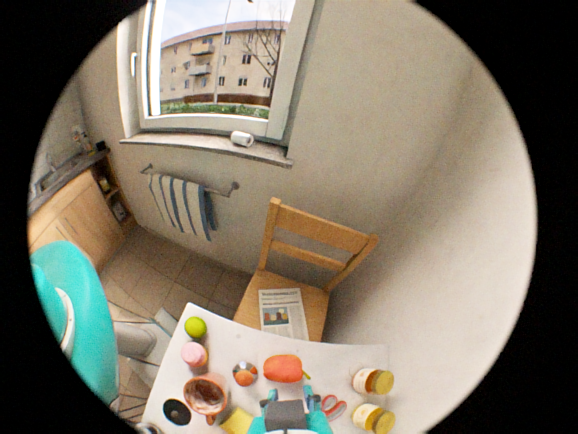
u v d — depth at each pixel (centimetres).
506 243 8.1
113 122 44.9
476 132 14.7
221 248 99.2
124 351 27.4
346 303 71.6
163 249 112.7
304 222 49.6
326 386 22.6
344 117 36.4
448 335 14.8
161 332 54.5
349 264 55.3
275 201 48.0
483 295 10.7
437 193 32.1
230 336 29.5
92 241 60.4
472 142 16.8
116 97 34.1
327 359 28.3
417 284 32.3
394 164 40.8
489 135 10.8
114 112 40.3
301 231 52.3
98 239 66.6
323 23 17.5
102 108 37.1
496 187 11.2
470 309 12.5
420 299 28.8
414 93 23.6
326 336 75.0
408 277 37.4
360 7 10.8
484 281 11.5
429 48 11.5
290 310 62.5
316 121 39.4
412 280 35.1
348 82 28.9
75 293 8.3
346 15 14.0
